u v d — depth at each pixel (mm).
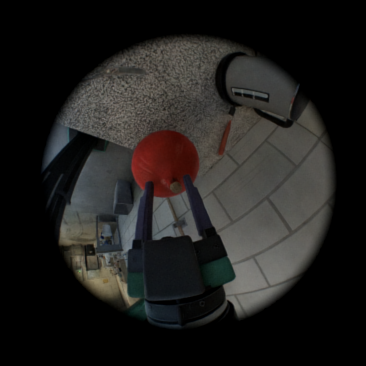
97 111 125
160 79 140
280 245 233
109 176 1136
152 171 148
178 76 147
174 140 155
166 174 147
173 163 151
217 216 458
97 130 155
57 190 183
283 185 281
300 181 231
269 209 306
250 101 164
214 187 503
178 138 161
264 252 267
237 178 429
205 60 125
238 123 341
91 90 86
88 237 2096
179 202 649
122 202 1064
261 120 368
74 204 1030
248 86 129
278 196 290
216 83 181
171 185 137
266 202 320
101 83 88
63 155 262
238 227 377
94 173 957
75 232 1545
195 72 148
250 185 382
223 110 270
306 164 216
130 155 1098
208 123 295
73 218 1202
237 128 363
